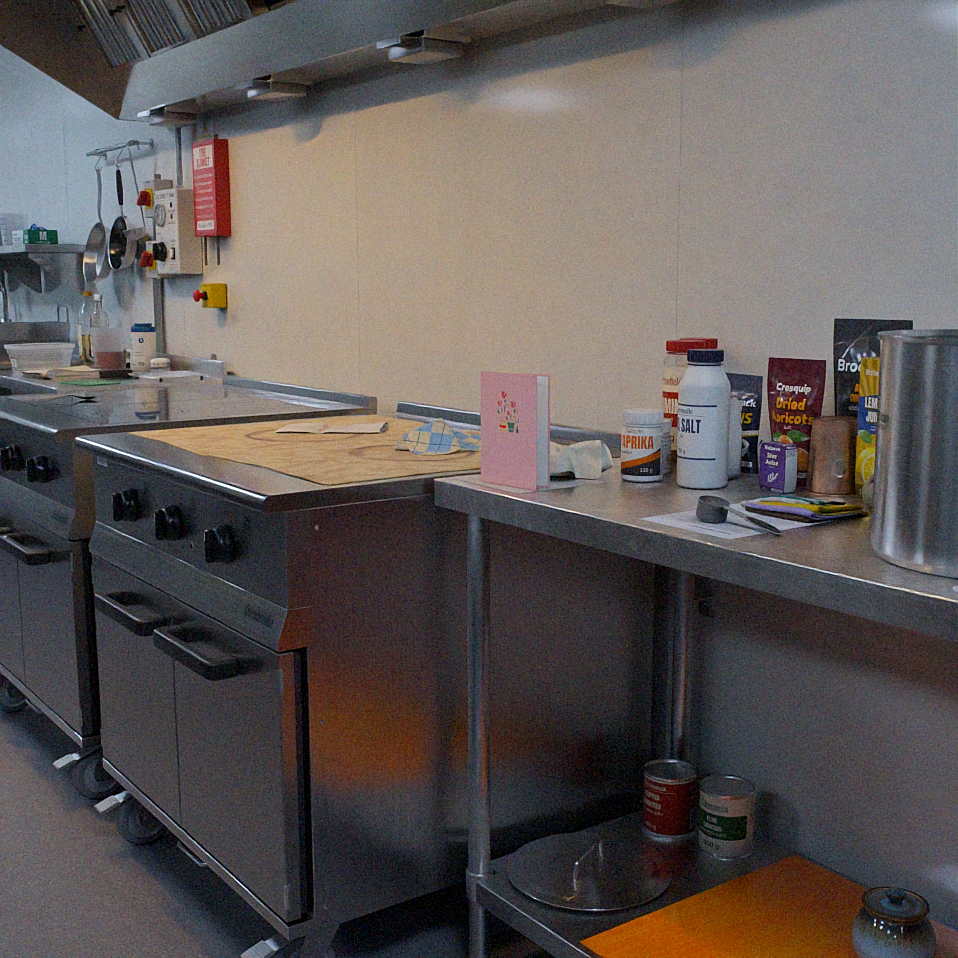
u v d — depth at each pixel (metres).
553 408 2.733
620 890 2.065
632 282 2.488
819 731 2.210
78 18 4.038
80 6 3.979
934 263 1.930
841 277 2.075
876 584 1.351
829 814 2.210
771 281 2.197
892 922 1.797
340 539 1.981
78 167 5.107
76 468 2.759
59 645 2.922
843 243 2.065
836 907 2.026
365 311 3.348
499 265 2.841
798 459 1.962
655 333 2.449
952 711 1.983
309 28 3.051
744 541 1.558
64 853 2.687
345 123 3.336
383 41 2.783
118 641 2.571
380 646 2.053
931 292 1.939
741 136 2.221
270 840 2.044
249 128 3.804
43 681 3.065
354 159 3.314
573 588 2.285
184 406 3.205
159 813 2.471
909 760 2.060
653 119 2.395
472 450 2.374
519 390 1.922
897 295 1.990
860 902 2.042
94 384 3.841
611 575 2.336
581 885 2.081
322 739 2.011
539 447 1.943
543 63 2.645
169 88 3.812
